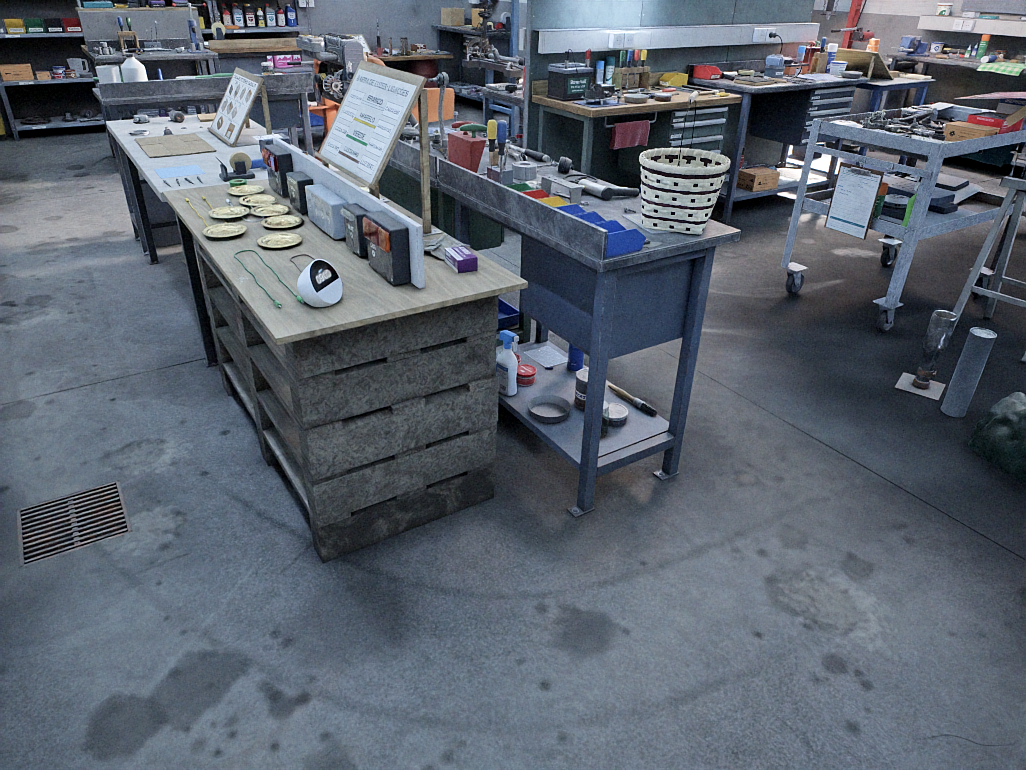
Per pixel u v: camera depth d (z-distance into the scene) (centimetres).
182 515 228.2
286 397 202.1
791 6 525.3
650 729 167.0
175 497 235.8
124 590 200.6
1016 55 651.3
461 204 250.3
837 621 196.0
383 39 878.7
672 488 245.1
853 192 341.1
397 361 194.4
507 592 202.8
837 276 421.1
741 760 160.9
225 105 358.2
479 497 235.0
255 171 297.1
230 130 342.3
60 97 731.4
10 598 197.2
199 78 403.1
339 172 290.5
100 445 260.2
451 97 673.5
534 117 449.1
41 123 700.3
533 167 249.2
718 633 191.7
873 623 195.7
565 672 180.1
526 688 175.9
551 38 420.8
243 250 208.6
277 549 215.8
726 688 177.0
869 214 337.0
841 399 298.8
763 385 307.7
